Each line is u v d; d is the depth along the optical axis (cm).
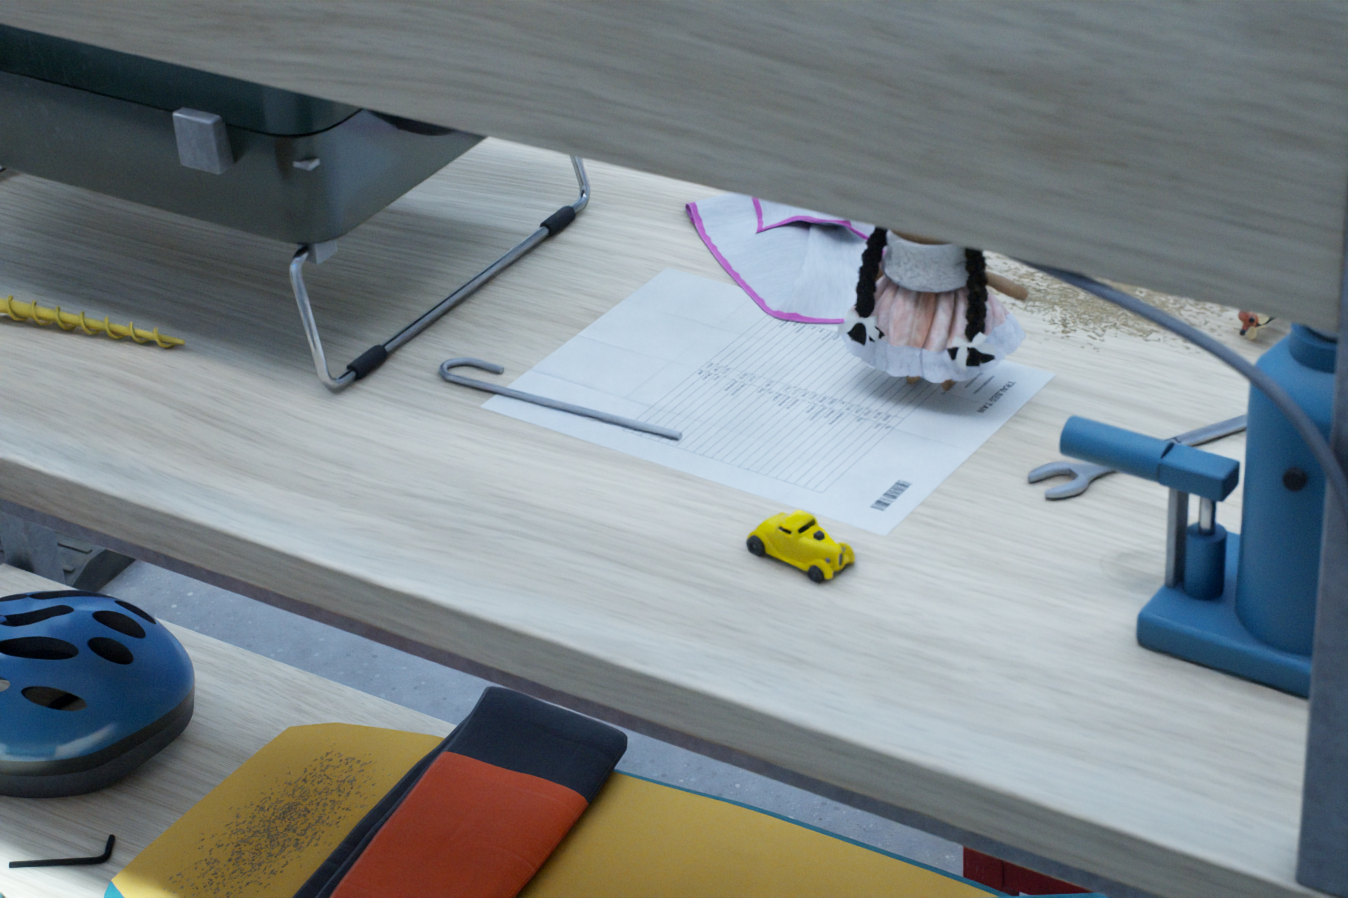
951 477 165.4
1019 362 176.4
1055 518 161.1
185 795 249.6
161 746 252.1
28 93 178.6
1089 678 147.9
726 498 164.8
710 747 156.2
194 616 308.7
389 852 229.2
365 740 243.6
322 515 165.8
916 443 168.8
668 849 231.3
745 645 152.2
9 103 180.4
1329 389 137.5
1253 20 112.9
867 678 149.0
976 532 160.3
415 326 183.1
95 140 177.8
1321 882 132.2
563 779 236.3
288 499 167.5
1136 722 144.5
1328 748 128.1
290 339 184.3
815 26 124.9
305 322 175.1
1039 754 142.7
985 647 150.8
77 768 249.1
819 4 124.2
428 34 137.9
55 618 250.5
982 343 167.3
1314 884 132.5
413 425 174.0
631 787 239.0
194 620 308.0
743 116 129.5
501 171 204.0
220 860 230.3
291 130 167.2
